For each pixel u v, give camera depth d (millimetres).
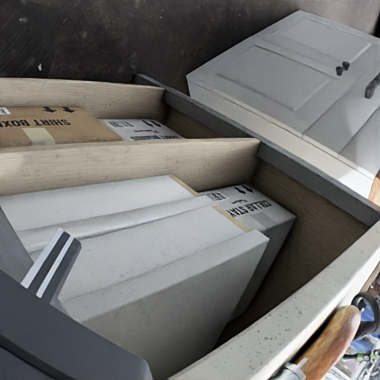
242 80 1236
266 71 1254
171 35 1159
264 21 1453
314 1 1637
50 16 836
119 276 393
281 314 284
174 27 1149
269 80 1216
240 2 1293
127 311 362
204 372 209
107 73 1067
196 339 569
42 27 837
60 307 242
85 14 905
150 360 482
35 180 472
